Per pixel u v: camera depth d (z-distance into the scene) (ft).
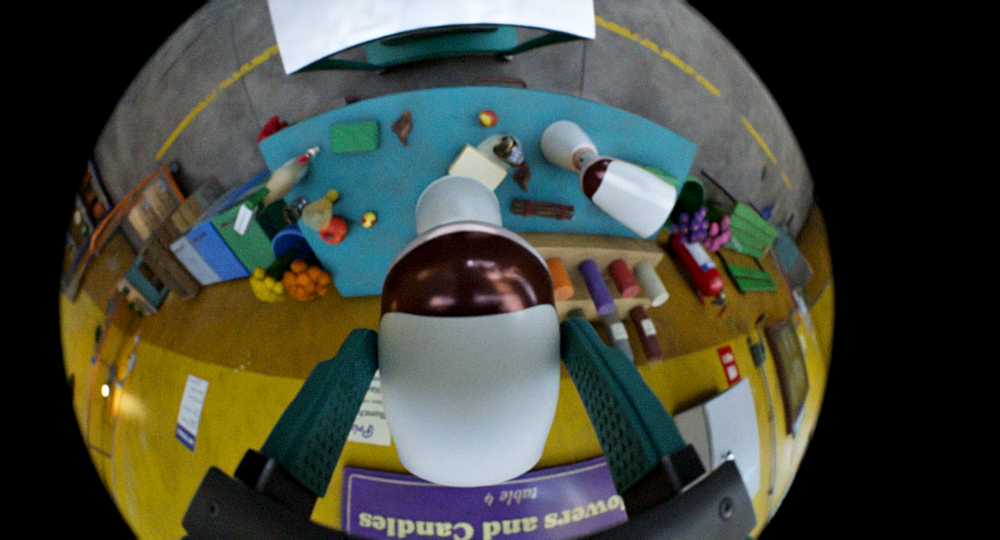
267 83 1.824
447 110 1.077
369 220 1.638
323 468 0.169
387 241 1.961
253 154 2.885
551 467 1.423
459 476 0.329
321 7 0.356
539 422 0.293
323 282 2.126
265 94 1.986
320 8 0.361
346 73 2.108
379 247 2.016
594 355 0.222
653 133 0.920
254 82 1.695
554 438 1.584
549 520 1.141
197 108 1.456
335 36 0.571
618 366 0.195
